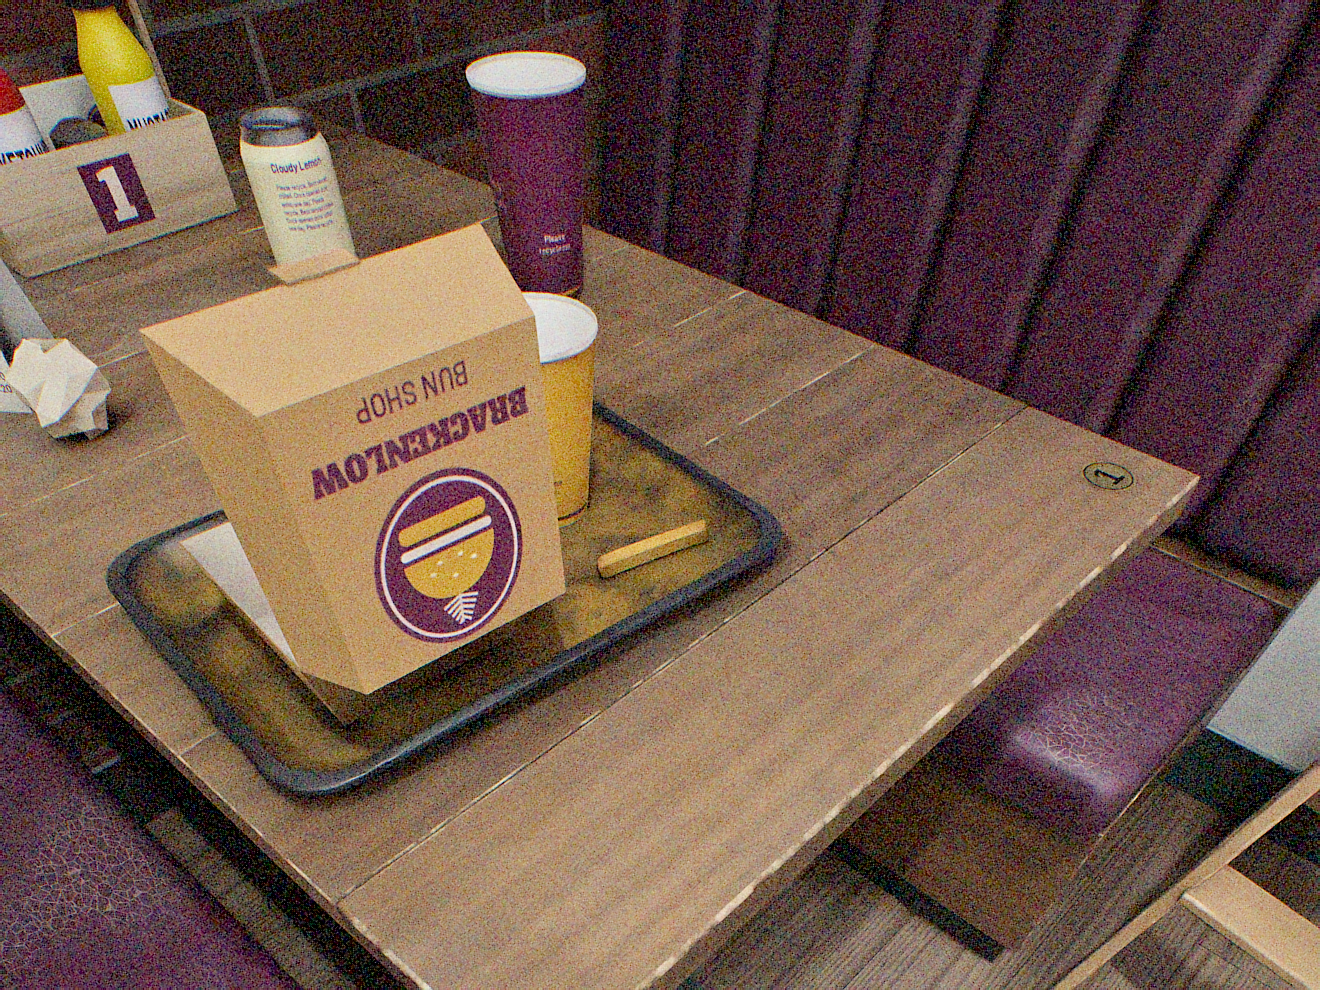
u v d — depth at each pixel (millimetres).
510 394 320
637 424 610
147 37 727
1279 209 813
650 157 1197
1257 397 904
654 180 1213
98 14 673
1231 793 1367
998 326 1025
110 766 1276
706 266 1231
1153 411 968
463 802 424
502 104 587
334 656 361
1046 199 928
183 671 444
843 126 1021
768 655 482
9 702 883
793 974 1241
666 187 1215
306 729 447
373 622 347
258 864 1341
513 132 600
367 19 970
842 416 617
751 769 437
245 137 598
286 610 357
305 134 601
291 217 627
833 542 538
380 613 347
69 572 519
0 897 747
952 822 1063
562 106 594
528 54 621
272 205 623
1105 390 989
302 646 373
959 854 1092
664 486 556
